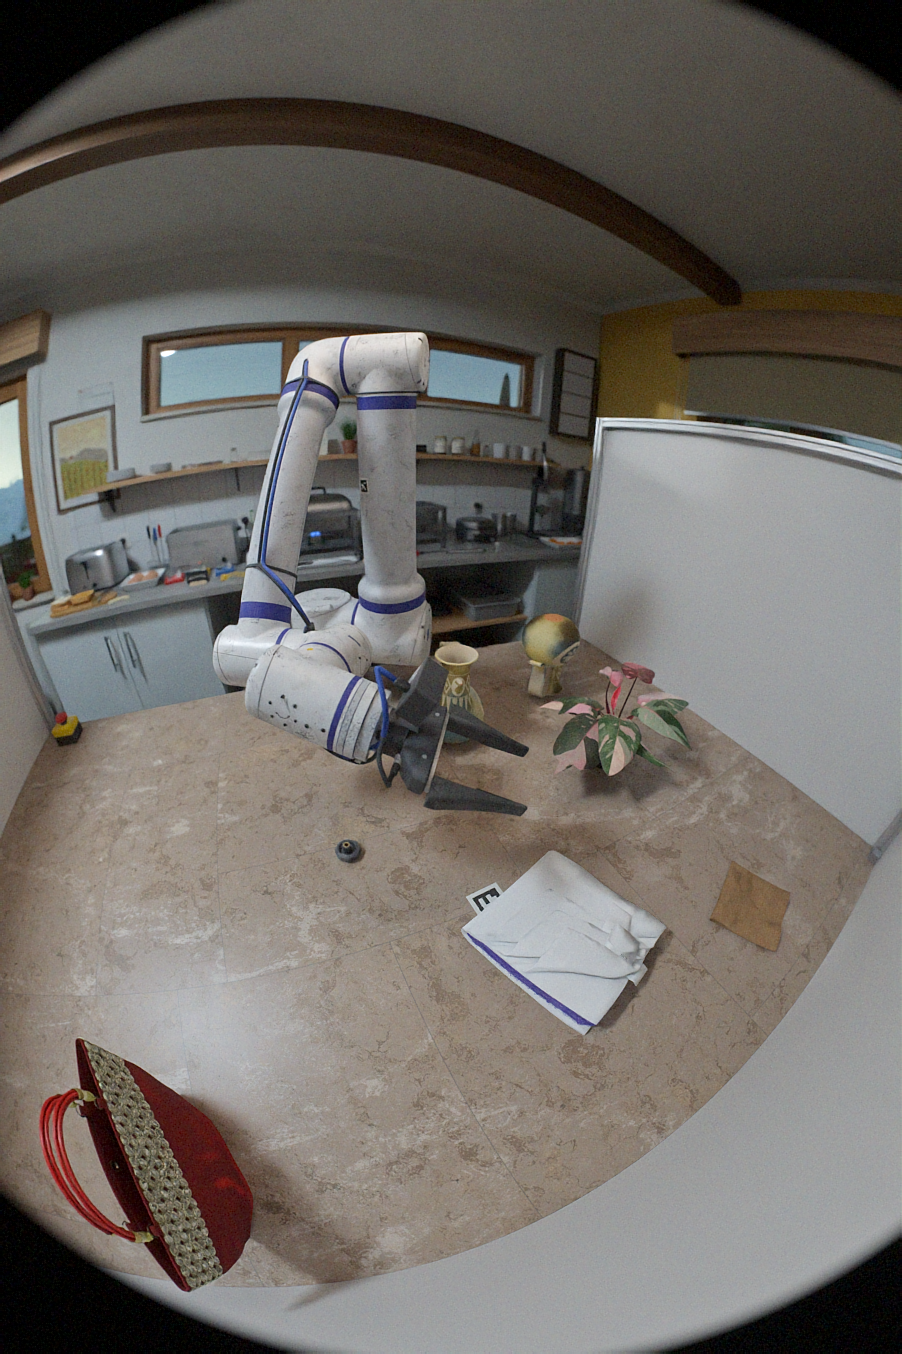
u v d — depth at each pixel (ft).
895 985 0.542
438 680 1.464
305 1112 0.874
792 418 4.379
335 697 1.449
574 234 4.005
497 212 3.604
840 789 2.307
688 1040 1.189
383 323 5.530
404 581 2.799
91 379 3.564
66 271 2.117
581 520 8.463
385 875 2.040
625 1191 0.513
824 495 2.122
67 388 3.374
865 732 2.109
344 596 3.130
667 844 2.285
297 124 1.231
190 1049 0.966
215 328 4.389
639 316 6.282
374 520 2.491
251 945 1.529
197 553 5.047
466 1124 0.925
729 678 3.241
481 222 3.915
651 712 2.651
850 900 1.670
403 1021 1.332
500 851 2.247
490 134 1.888
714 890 1.944
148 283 3.217
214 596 5.364
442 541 6.624
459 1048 1.239
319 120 1.262
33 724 2.247
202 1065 0.921
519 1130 0.901
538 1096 1.039
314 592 3.195
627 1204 0.425
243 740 2.903
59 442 3.711
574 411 7.839
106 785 2.197
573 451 8.604
